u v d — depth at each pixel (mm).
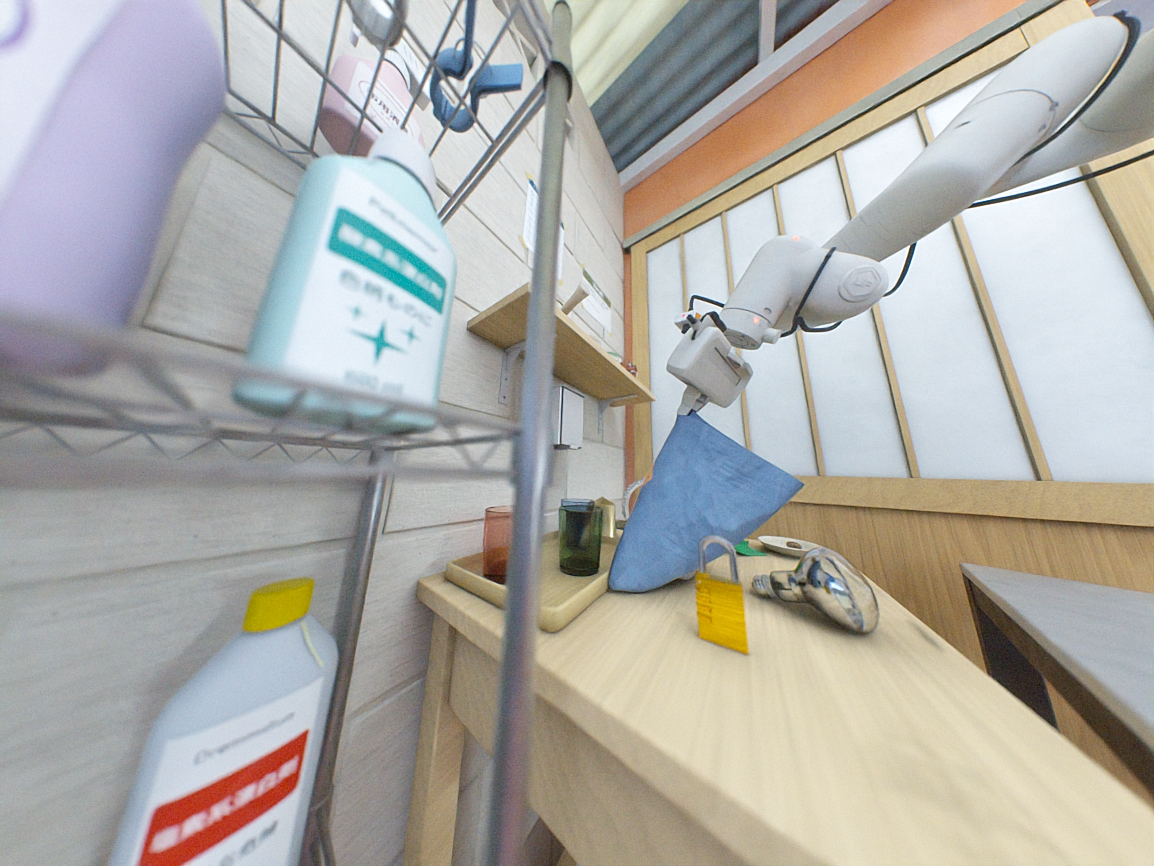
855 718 157
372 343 140
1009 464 471
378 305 144
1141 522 389
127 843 132
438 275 179
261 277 252
